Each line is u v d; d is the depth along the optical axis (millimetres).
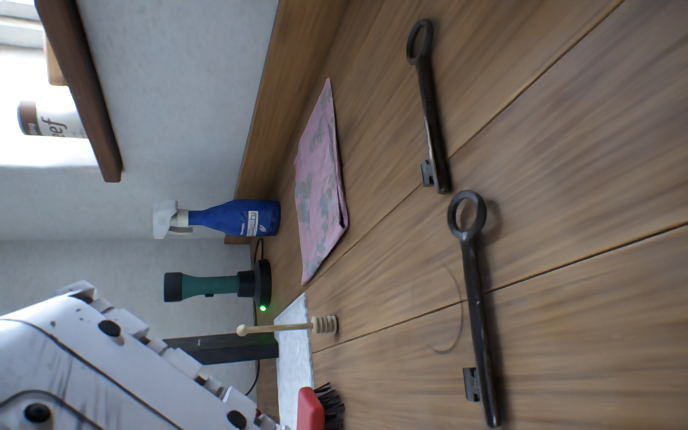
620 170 165
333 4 459
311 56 530
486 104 241
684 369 144
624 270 163
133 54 518
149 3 454
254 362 1082
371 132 395
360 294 418
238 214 759
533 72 208
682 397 144
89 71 522
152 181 826
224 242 1159
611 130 169
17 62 795
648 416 155
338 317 479
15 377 76
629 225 162
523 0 214
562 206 191
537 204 205
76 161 759
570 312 186
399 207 342
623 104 165
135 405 88
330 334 505
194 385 110
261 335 835
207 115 650
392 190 353
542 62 202
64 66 490
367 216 402
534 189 207
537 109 206
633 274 160
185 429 92
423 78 292
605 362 171
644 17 157
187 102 616
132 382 94
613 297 168
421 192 309
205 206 966
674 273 147
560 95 193
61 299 108
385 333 363
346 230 456
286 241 739
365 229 407
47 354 85
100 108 587
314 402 459
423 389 303
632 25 162
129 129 659
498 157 232
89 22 468
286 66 541
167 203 729
